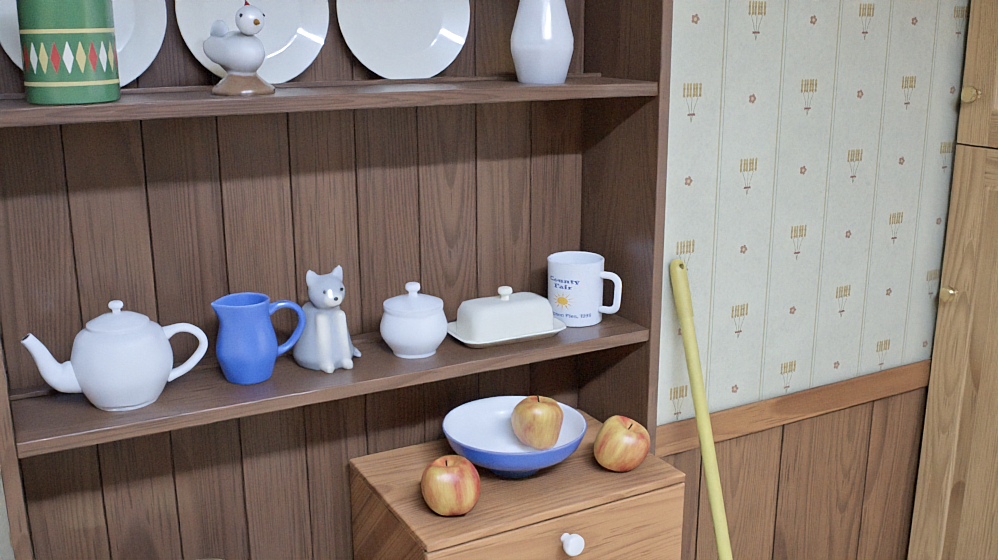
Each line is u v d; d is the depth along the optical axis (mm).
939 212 1971
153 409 1101
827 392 1907
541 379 1541
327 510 1409
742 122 1665
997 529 1943
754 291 1767
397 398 1423
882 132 1838
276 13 1208
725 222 1696
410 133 1341
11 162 1109
